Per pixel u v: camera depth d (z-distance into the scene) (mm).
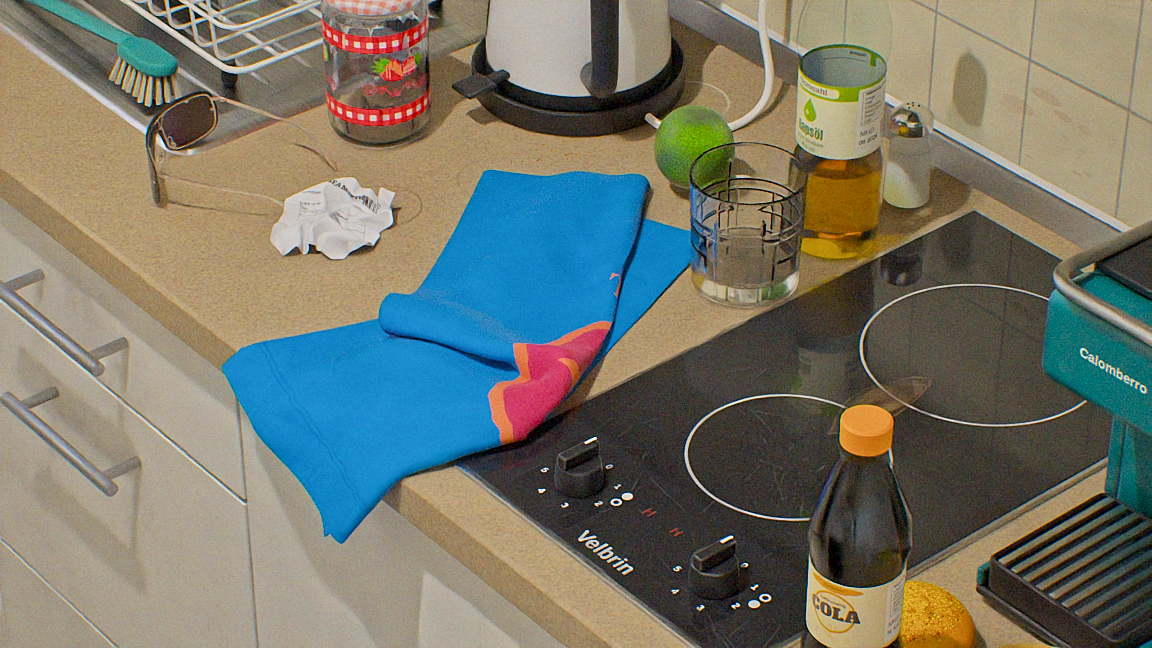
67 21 2616
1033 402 2133
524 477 2063
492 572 2018
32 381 2583
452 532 2042
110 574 2607
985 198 2367
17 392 2620
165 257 2301
